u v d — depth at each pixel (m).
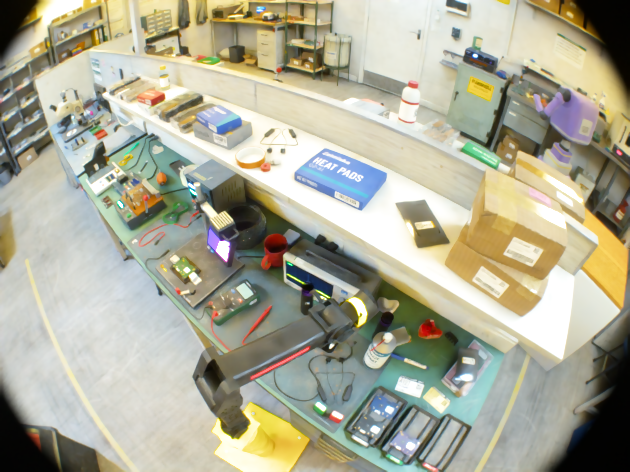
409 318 1.009
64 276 1.904
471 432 1.280
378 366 0.853
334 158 0.868
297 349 0.508
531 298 0.506
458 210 0.780
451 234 0.720
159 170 1.551
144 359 1.565
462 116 3.282
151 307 1.817
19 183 2.752
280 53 4.494
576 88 2.315
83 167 1.599
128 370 1.499
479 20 2.728
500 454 1.138
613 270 1.078
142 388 1.436
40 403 1.175
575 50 2.045
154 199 1.305
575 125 1.839
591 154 2.570
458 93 3.142
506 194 0.526
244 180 1.350
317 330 0.541
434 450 0.679
